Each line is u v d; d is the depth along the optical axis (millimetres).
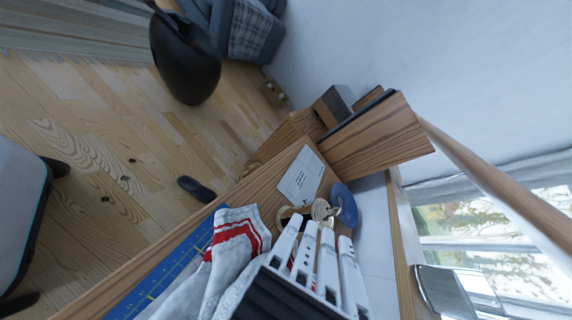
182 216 746
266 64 1783
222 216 168
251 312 51
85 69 726
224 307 118
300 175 347
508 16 900
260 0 1316
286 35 1595
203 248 164
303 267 92
